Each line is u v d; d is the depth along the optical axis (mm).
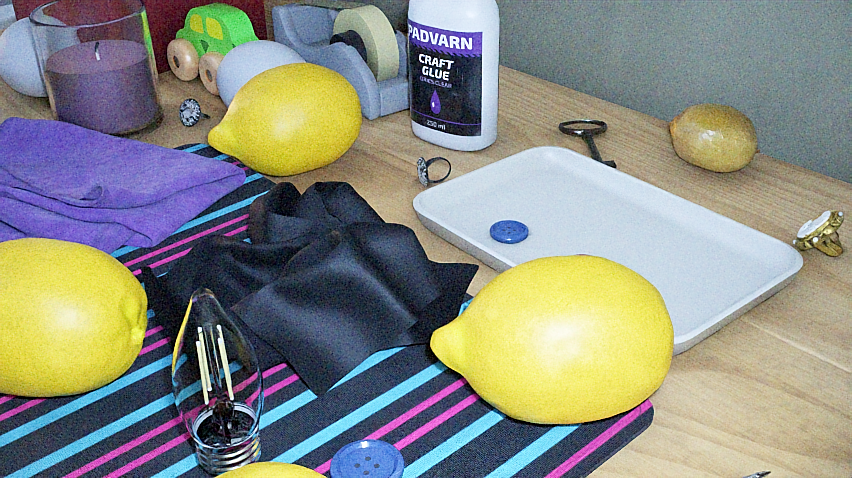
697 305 480
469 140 646
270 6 967
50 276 391
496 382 375
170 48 772
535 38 777
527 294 373
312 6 783
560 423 385
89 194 546
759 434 403
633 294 374
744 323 473
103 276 403
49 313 385
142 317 424
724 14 638
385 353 452
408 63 716
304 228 497
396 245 450
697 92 677
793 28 604
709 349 455
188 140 681
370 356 450
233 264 488
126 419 415
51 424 413
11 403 426
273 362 427
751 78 640
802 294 494
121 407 422
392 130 688
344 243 431
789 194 590
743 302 461
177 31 799
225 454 366
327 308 438
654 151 648
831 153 616
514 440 398
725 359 448
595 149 638
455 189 582
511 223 551
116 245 529
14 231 559
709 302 482
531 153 618
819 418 411
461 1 601
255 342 425
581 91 760
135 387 434
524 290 375
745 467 386
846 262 520
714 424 409
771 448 395
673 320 469
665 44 683
